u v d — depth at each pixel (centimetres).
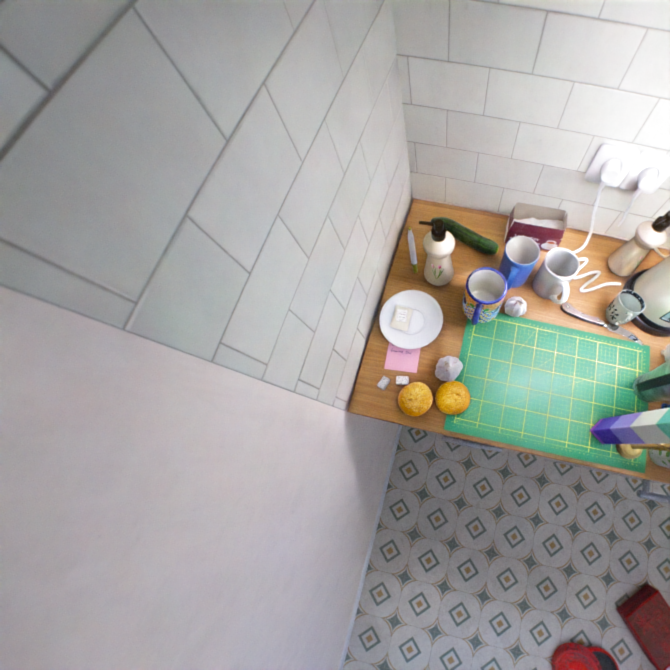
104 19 12.9
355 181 42.6
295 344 36.7
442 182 68.8
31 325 13.3
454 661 122.3
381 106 45.0
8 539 13.9
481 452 145.4
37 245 12.6
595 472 142.7
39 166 12.1
